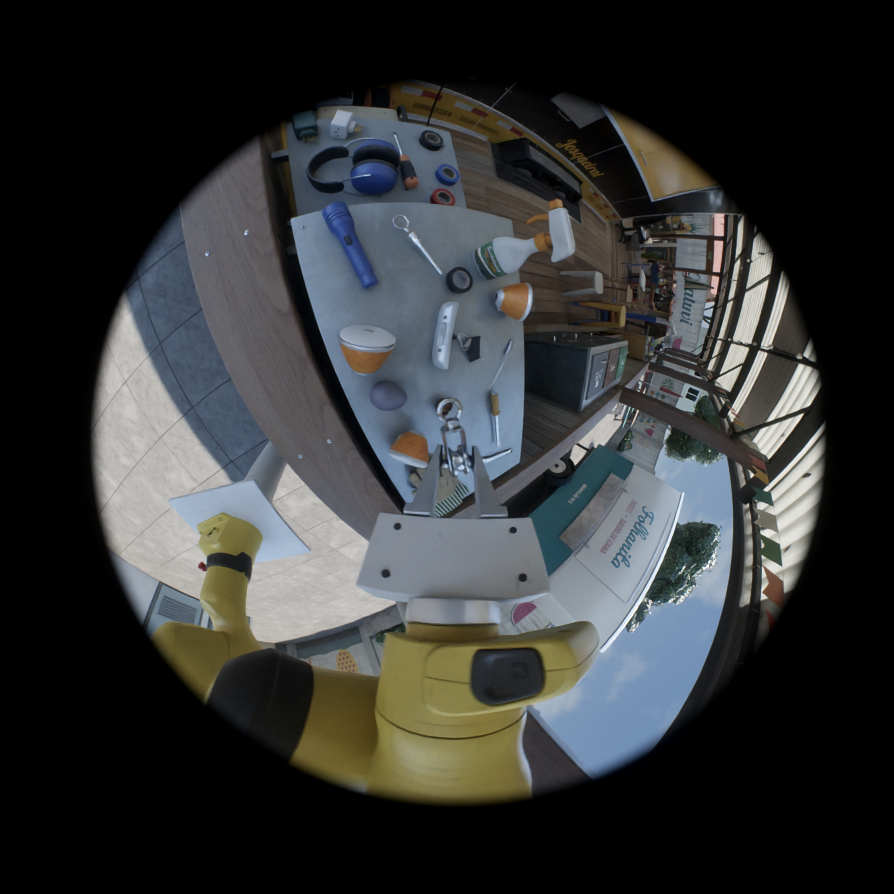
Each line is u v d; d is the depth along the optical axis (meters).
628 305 1.599
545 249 0.179
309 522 1.341
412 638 0.059
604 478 2.714
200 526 0.172
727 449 0.508
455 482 0.581
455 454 0.247
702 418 4.307
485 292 0.340
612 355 0.992
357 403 0.328
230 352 0.139
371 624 3.059
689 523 3.374
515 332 0.438
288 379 0.220
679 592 2.373
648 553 1.476
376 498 0.437
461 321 0.353
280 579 1.365
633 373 1.648
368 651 2.700
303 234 0.122
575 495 2.663
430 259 0.242
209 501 0.190
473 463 0.229
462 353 0.395
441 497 0.548
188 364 0.346
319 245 0.148
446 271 0.278
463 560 0.110
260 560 0.322
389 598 0.103
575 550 1.980
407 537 0.123
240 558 0.199
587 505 2.425
